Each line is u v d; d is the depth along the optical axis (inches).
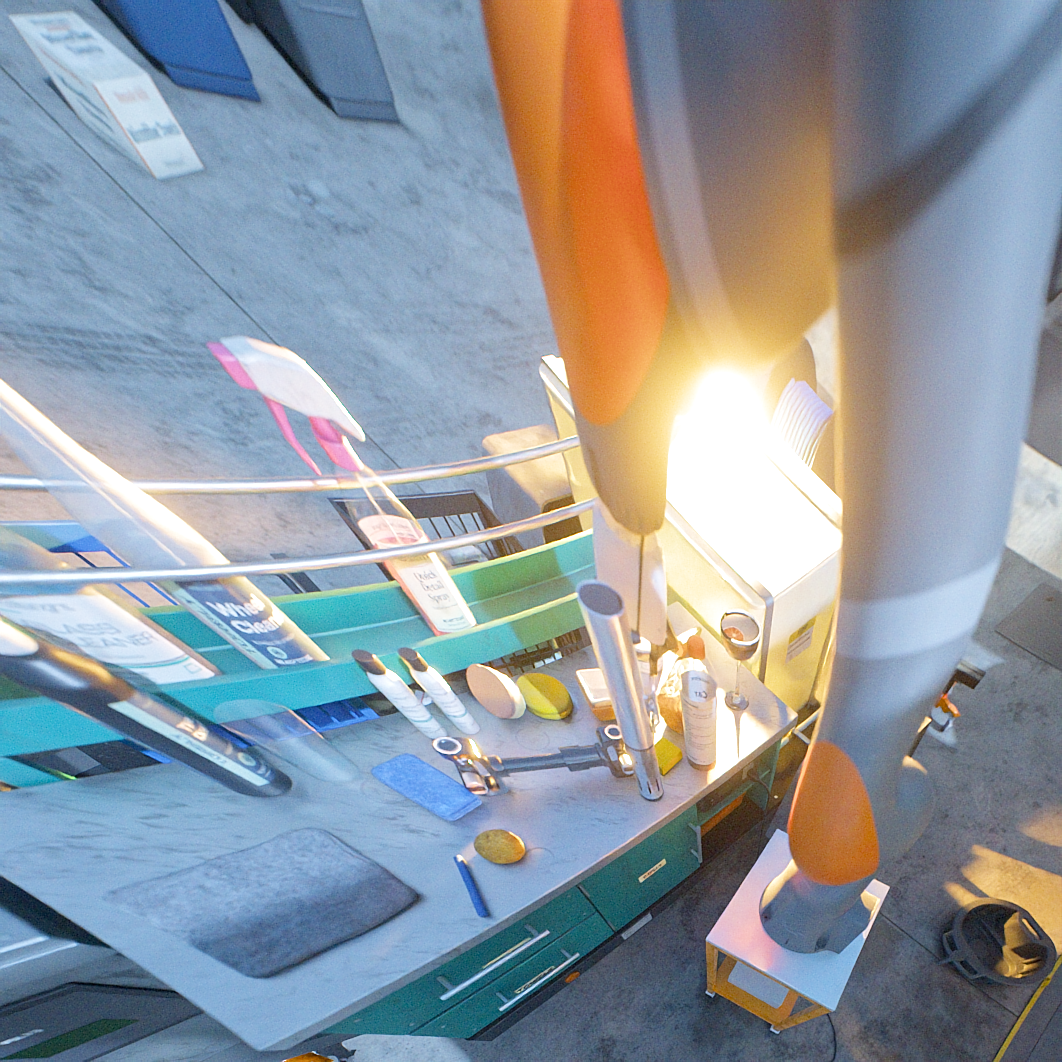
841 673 15.37
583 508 33.05
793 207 12.83
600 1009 59.02
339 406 26.29
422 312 107.57
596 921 38.08
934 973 70.33
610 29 15.39
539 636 35.08
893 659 14.05
